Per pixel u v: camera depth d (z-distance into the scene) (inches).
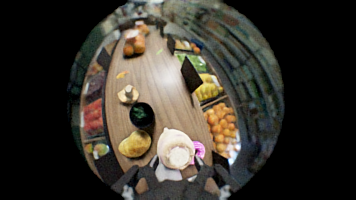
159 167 4.50
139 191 4.38
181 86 11.70
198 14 63.47
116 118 7.92
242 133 54.74
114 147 6.42
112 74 9.71
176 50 21.37
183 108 10.58
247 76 49.75
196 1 150.47
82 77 30.75
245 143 51.59
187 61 9.32
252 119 50.09
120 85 9.52
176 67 12.89
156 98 10.21
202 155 7.52
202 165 2.68
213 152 8.57
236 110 61.86
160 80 11.27
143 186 5.05
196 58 22.62
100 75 12.22
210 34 67.64
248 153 47.90
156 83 10.96
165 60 13.00
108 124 7.25
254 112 44.17
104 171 2.79
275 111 23.43
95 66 12.43
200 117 10.69
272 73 21.49
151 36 15.96
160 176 3.29
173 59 13.53
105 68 8.70
